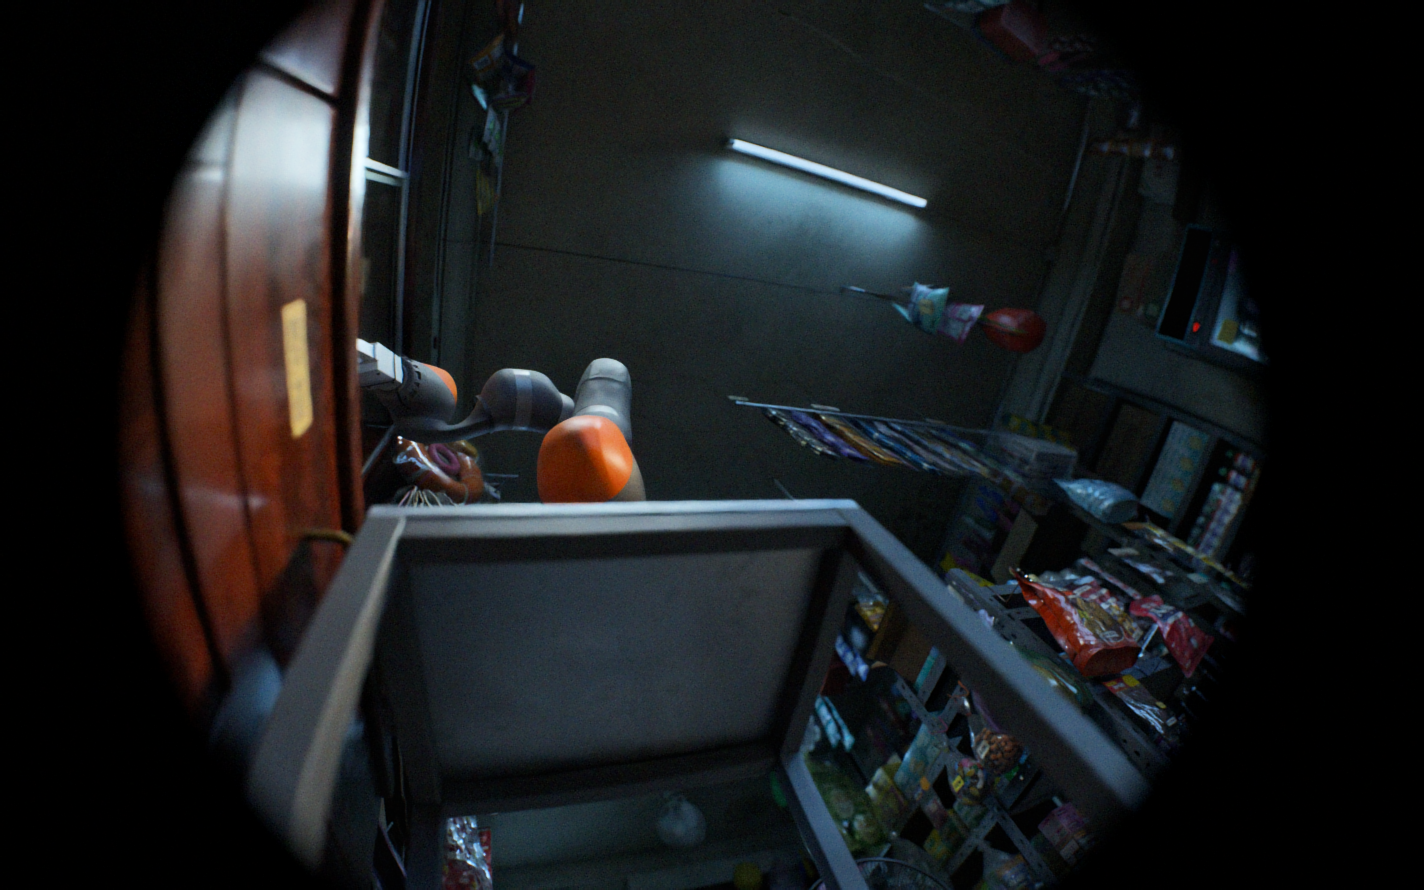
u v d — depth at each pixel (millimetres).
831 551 512
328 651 254
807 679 554
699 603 505
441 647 443
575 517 425
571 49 2021
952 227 2840
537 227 2268
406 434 968
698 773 570
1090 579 1308
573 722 522
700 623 516
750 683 573
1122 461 2642
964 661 340
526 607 451
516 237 2260
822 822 525
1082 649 990
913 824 1972
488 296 2323
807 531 469
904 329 3012
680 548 437
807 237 2633
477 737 496
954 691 1329
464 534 380
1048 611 1100
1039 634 1281
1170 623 1148
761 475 3131
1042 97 2670
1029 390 3347
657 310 2566
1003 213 2896
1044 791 1143
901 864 1127
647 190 2336
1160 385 2720
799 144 2437
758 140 2379
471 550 383
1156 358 2749
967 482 3652
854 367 3017
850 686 4235
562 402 1136
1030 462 1883
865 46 2326
